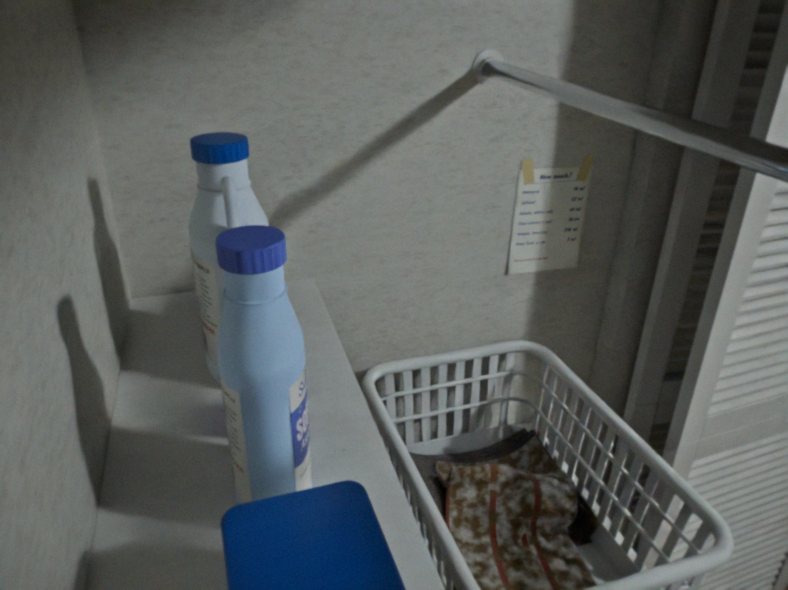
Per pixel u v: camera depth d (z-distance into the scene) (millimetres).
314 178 951
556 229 1117
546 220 1103
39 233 500
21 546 380
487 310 1155
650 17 991
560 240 1130
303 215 972
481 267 1109
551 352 1134
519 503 1019
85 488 547
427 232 1047
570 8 948
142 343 837
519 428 1225
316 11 849
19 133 479
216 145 647
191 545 546
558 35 961
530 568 971
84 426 570
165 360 802
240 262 462
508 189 1055
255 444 506
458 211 1046
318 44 868
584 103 703
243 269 464
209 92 855
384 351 1129
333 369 790
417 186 1005
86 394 593
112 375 732
